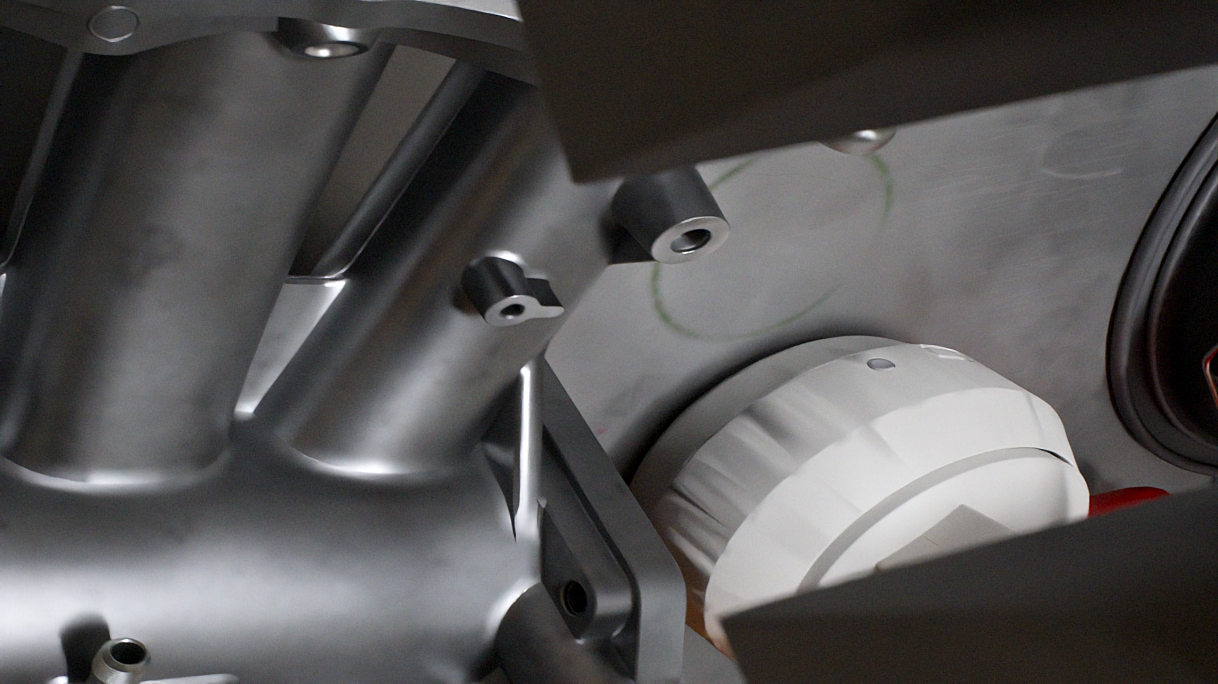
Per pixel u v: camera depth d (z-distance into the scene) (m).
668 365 0.369
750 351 0.379
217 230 0.227
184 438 0.244
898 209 0.371
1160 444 0.479
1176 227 0.420
